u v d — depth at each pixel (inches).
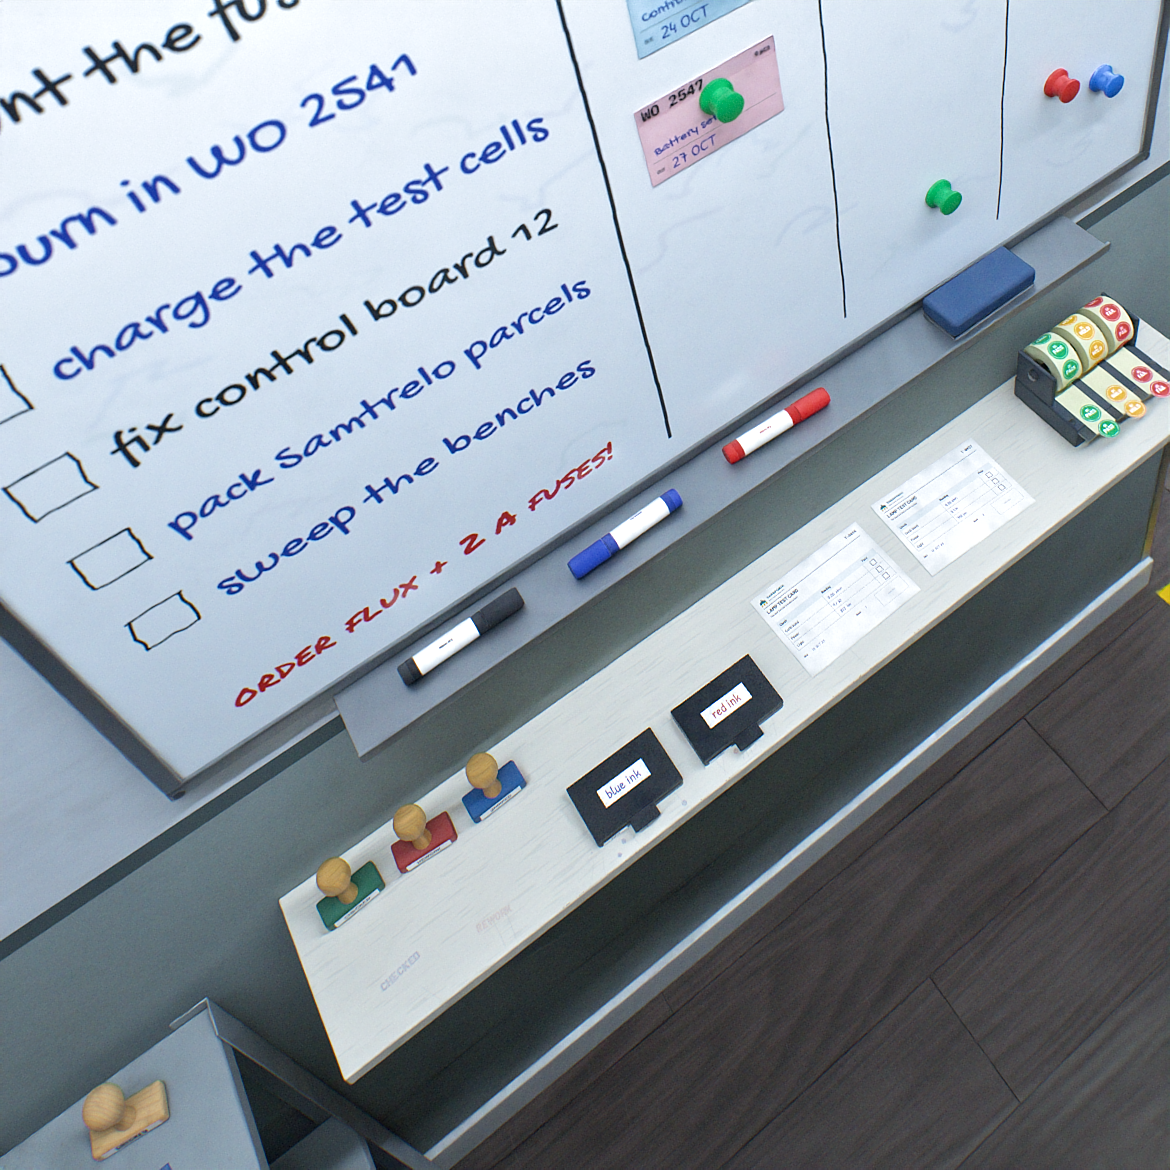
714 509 43.27
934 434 56.51
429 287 33.59
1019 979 70.30
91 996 41.84
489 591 41.96
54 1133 42.40
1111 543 79.08
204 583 34.37
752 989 71.55
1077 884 73.46
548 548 42.67
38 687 33.55
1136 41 48.35
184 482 32.13
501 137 32.37
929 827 76.76
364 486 36.08
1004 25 42.75
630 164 35.65
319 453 34.38
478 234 33.64
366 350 33.44
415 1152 62.04
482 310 35.20
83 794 36.67
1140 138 52.58
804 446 44.74
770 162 39.23
